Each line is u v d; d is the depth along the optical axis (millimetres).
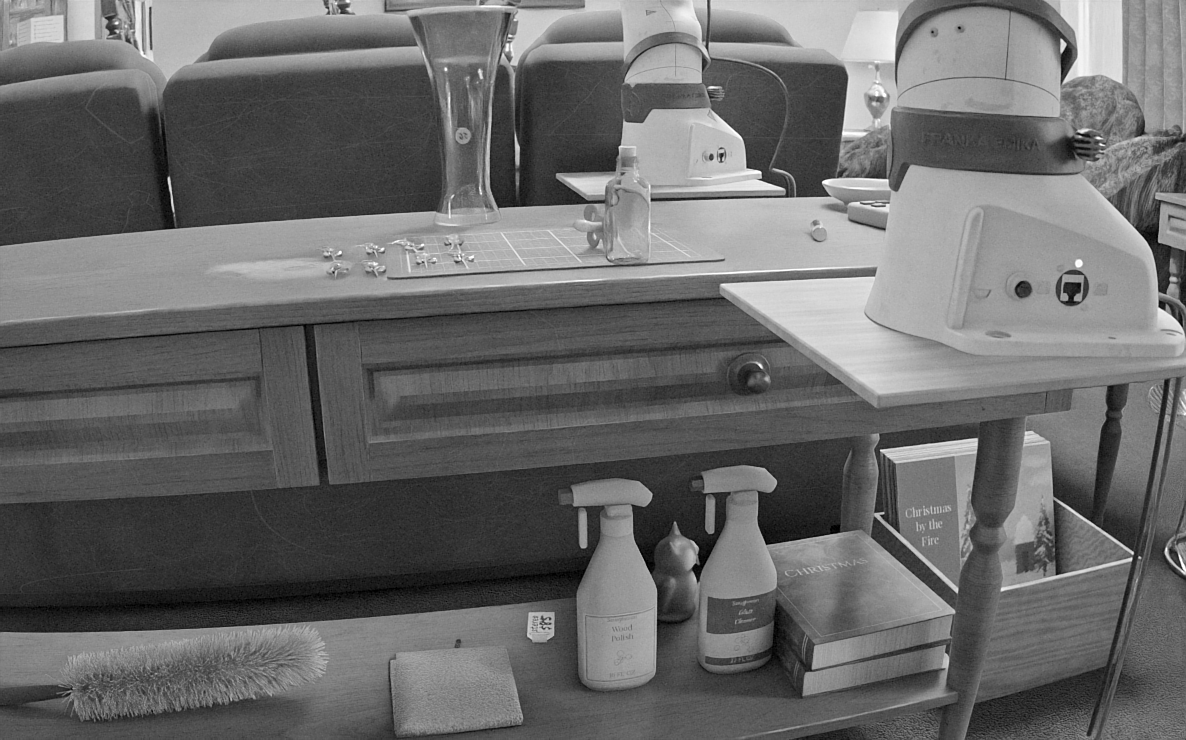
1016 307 584
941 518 1571
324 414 815
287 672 1094
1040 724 1330
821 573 1266
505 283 811
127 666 1061
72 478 781
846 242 985
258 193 1457
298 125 1421
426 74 1432
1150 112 3666
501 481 1699
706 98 1386
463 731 1077
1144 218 3006
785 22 5476
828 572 1268
